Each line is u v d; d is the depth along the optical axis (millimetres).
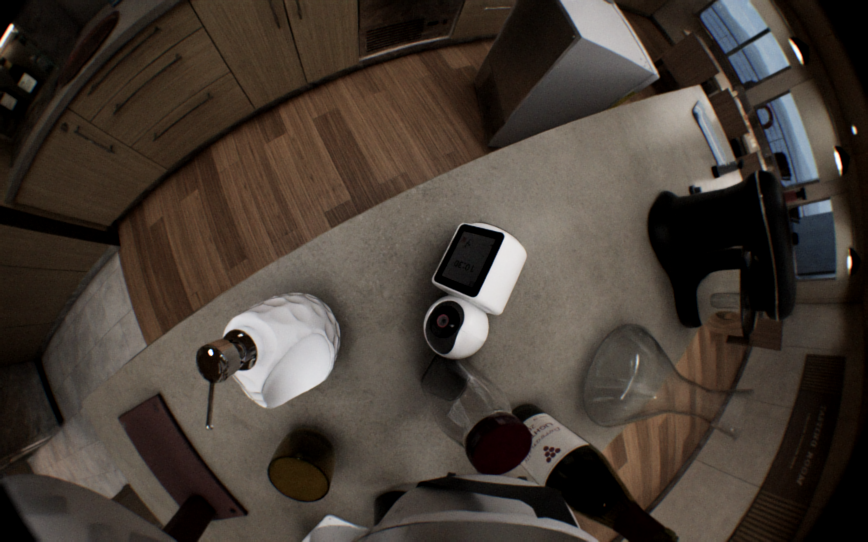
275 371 222
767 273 201
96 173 576
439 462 332
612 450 1413
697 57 1038
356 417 320
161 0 279
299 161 1220
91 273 869
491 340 356
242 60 751
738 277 263
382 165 1285
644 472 1482
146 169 845
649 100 478
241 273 1139
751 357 1831
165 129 760
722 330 311
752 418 1186
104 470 696
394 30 1060
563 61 668
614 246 405
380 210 345
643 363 406
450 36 1268
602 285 394
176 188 1090
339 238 334
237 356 138
